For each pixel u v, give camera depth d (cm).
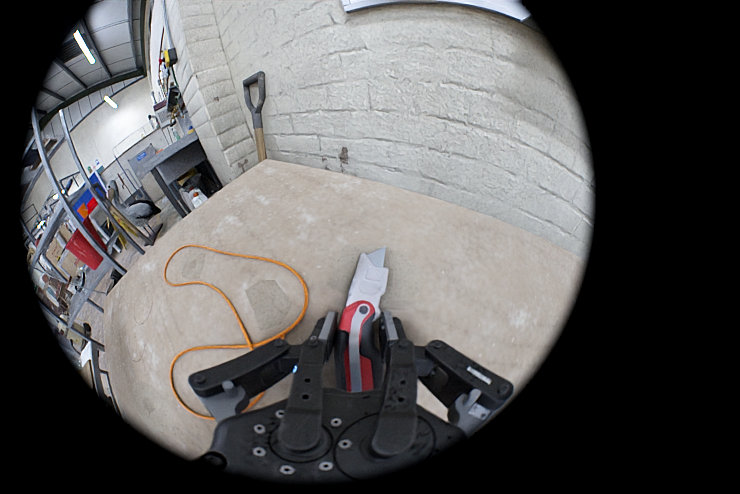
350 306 10.4
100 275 28.5
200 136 77.5
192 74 42.5
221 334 10.9
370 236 17.1
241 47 41.0
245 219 24.3
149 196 250.8
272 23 29.0
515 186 15.2
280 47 34.2
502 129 13.6
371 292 11.2
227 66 50.7
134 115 354.3
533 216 11.8
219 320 12.1
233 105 60.5
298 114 47.7
